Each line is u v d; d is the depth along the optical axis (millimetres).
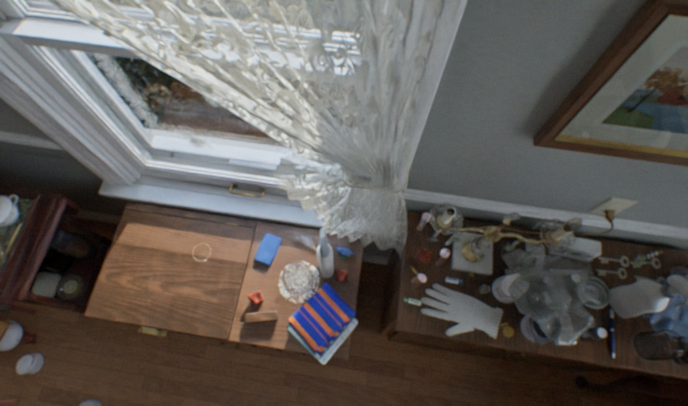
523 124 900
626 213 1210
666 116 786
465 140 992
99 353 1973
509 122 901
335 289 1487
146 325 1441
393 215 1172
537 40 686
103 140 1376
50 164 1586
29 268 1357
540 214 1262
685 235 1236
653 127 821
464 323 1249
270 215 1569
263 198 1596
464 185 1209
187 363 1955
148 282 1498
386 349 1977
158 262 1526
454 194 1275
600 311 1267
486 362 1954
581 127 857
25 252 1424
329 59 599
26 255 1420
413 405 1885
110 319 1449
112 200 1892
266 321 1417
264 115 778
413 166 1151
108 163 1455
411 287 1250
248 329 1435
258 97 723
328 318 1430
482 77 787
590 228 1348
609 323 1244
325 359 1396
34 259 1366
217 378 1930
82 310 1788
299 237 1561
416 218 1383
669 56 658
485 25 675
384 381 1923
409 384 1918
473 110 883
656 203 1128
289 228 1575
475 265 1298
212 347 1982
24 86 1066
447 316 1256
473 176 1150
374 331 2008
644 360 1214
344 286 1491
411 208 1430
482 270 1292
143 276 1507
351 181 948
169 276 1506
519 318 1260
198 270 1514
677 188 1041
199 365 1951
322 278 1502
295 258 1531
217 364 1953
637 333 1243
